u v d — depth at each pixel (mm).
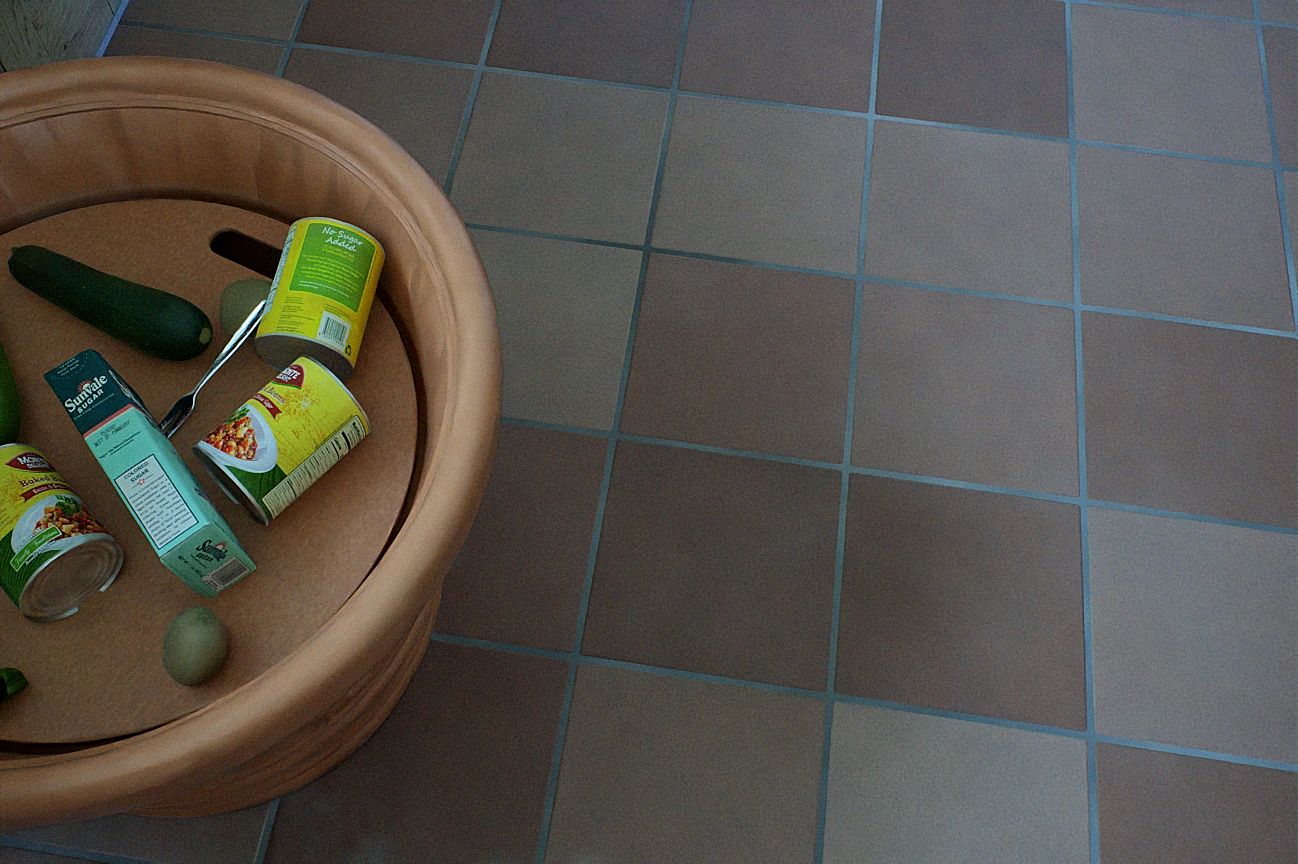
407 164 952
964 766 1181
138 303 948
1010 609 1258
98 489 928
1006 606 1259
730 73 1606
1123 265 1467
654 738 1190
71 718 845
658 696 1210
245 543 909
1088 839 1151
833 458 1338
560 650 1230
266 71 1595
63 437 949
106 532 864
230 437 868
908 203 1507
